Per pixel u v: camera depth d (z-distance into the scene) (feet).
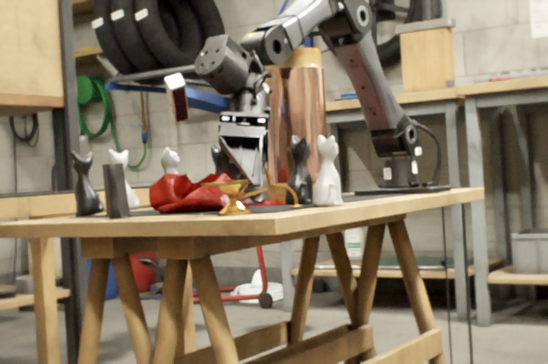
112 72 15.902
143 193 6.455
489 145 12.465
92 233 4.259
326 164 4.370
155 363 4.244
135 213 4.877
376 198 4.991
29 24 8.591
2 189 16.281
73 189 8.909
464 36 12.604
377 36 13.376
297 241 14.340
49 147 17.307
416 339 5.541
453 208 10.855
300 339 6.468
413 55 11.448
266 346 6.215
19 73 8.457
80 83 16.349
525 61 12.128
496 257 12.477
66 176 8.996
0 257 16.173
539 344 9.203
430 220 13.018
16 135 16.388
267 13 14.480
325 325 11.056
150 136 16.022
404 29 11.496
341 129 13.794
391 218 5.857
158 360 4.244
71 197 5.843
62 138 8.973
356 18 5.007
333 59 13.821
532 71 10.099
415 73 11.444
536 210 12.130
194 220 3.901
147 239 4.548
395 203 4.660
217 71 4.143
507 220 12.365
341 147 13.730
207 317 4.053
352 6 4.979
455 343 9.502
